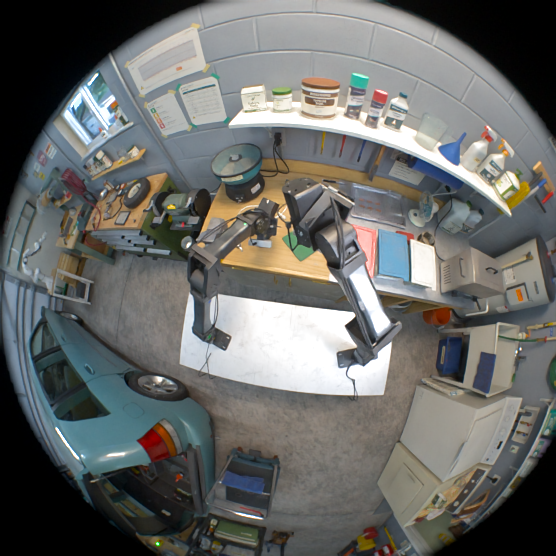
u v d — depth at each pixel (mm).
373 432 1421
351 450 1380
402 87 317
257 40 200
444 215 825
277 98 422
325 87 337
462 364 1504
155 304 1712
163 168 946
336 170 890
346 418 1472
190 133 683
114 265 1829
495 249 990
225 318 789
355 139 671
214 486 672
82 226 947
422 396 1318
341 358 741
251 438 1427
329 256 328
